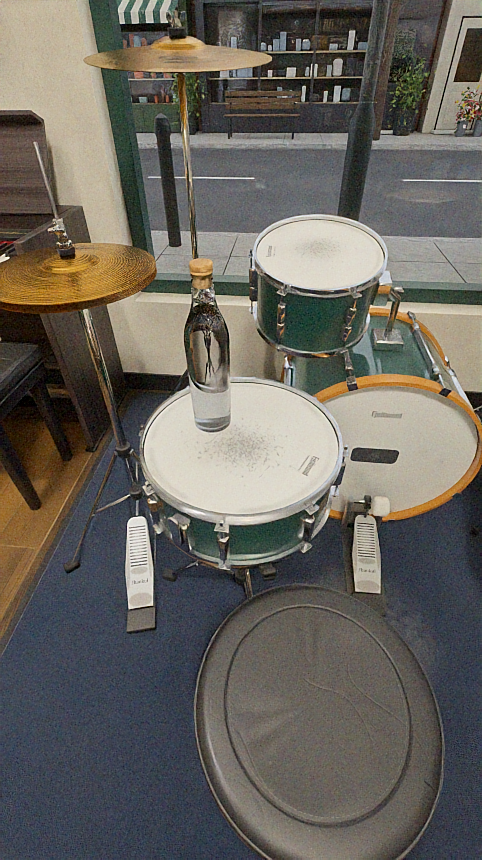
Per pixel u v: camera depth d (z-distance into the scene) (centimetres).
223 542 61.7
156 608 114.3
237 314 164.8
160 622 111.3
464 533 132.1
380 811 44.4
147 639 108.0
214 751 48.5
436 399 101.9
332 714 51.6
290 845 42.5
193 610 113.8
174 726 93.5
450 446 111.9
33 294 68.3
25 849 78.8
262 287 96.6
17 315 169.6
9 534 133.8
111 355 173.8
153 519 70.3
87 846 79.0
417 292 159.8
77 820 81.8
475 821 81.2
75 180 138.1
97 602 115.7
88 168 135.2
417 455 115.5
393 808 44.6
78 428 173.9
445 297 159.9
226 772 47.0
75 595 117.3
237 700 52.5
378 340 109.1
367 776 46.7
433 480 121.6
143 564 116.0
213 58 78.7
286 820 43.9
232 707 51.9
